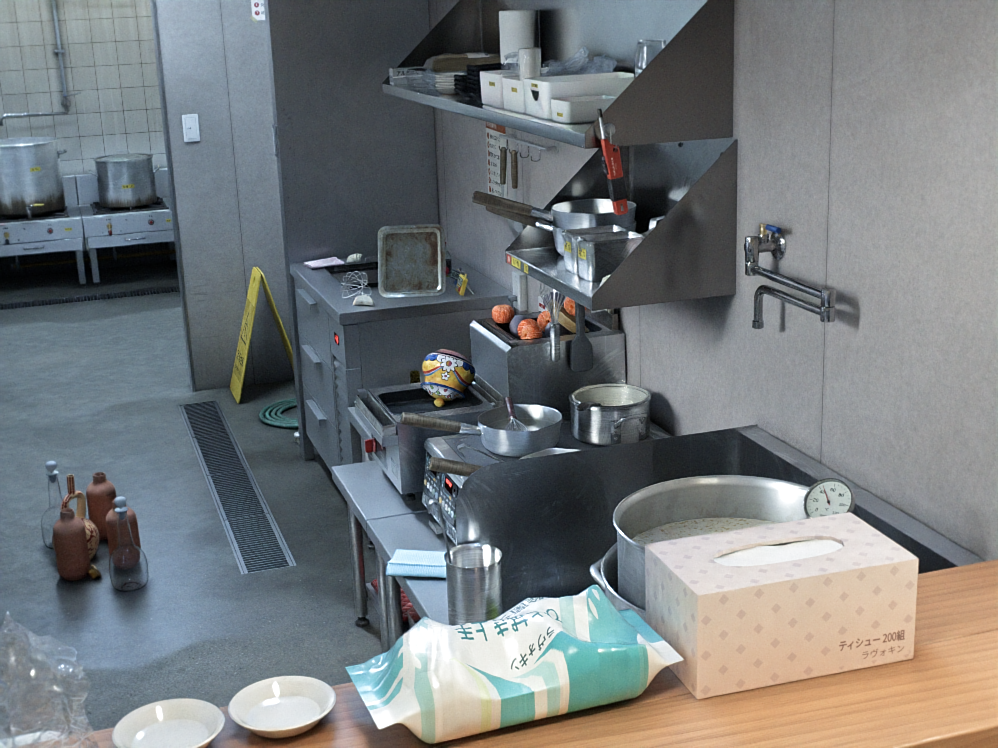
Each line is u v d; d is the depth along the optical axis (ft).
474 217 16.276
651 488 8.354
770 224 9.584
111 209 29.274
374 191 17.396
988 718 3.711
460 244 16.978
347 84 16.947
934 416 8.027
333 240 17.390
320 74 16.813
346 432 15.325
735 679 3.877
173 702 3.831
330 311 14.999
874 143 8.266
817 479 8.999
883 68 8.085
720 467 10.067
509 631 3.808
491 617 9.335
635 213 11.759
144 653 12.963
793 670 3.926
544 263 11.048
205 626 13.463
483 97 12.023
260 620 13.545
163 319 26.018
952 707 3.772
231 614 13.698
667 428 11.690
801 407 9.486
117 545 14.711
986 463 7.618
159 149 30.699
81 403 20.910
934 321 7.914
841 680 3.936
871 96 8.236
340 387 15.244
